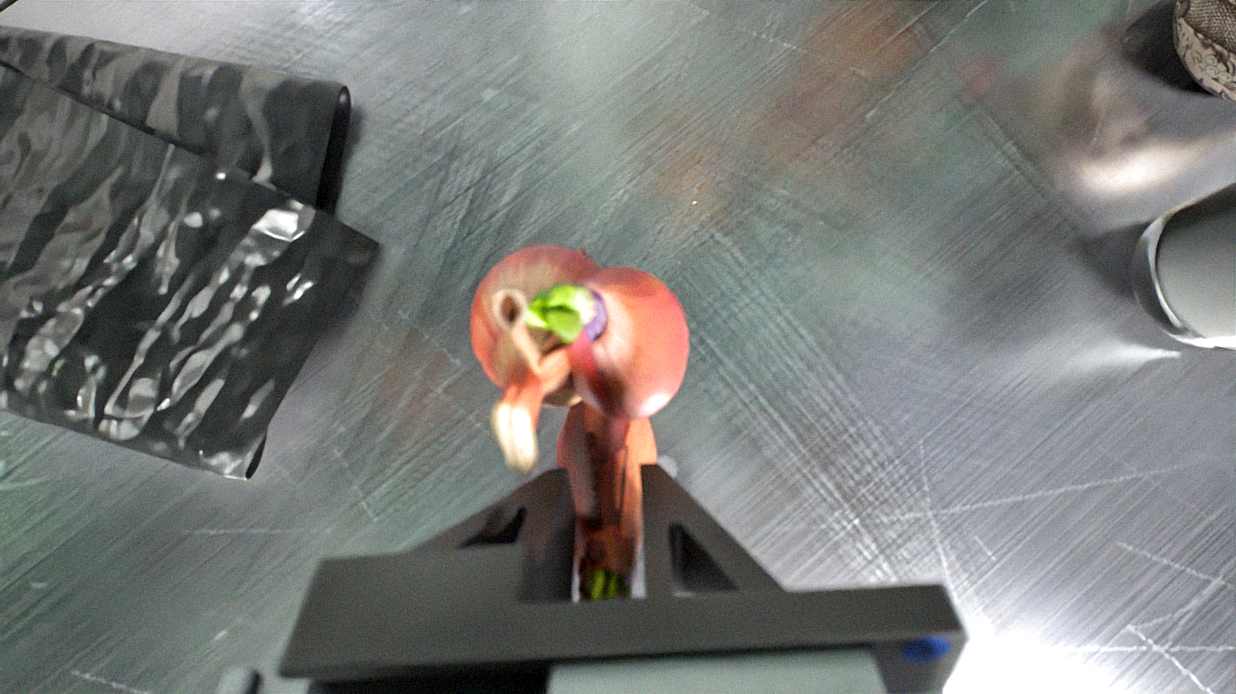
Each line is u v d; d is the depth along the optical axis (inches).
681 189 10.22
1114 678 9.42
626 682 3.16
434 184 10.18
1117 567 9.61
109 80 9.68
